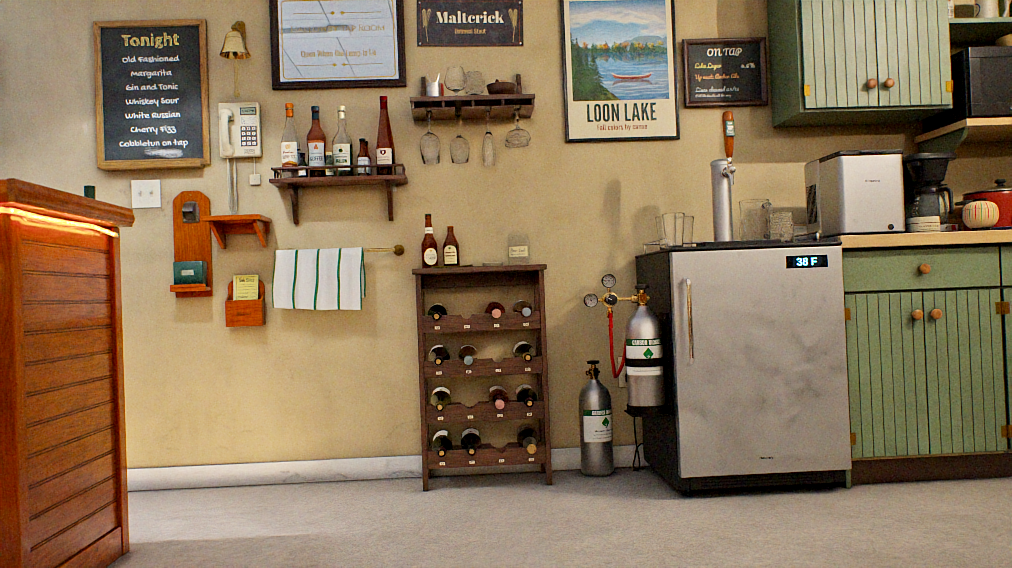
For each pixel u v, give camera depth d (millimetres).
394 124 3652
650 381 3095
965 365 3143
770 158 3733
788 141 3738
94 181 3583
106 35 3587
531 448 3330
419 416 3635
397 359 3635
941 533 2540
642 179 3702
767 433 3042
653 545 2530
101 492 2524
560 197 3682
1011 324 3154
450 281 3618
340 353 3623
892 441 3123
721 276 3044
